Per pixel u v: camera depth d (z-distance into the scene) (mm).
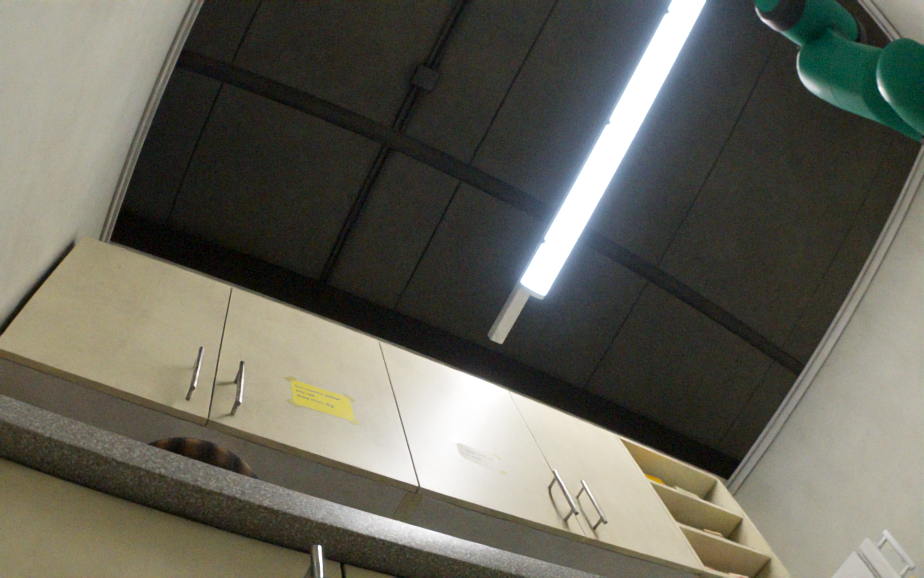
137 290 1592
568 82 2888
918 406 2227
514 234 3284
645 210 3280
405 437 1596
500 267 3370
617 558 1638
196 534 648
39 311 1309
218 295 1777
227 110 2791
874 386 2490
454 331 3529
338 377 1688
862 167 3217
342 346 1859
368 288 3347
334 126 2900
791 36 761
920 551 2044
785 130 3076
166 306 1590
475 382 2090
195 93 2725
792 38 767
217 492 653
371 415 1600
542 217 2865
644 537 1727
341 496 1419
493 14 2682
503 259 3349
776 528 2847
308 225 3138
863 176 3250
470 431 1775
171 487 643
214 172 2937
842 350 2719
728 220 3350
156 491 644
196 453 731
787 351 3870
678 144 3096
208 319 1633
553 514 1600
